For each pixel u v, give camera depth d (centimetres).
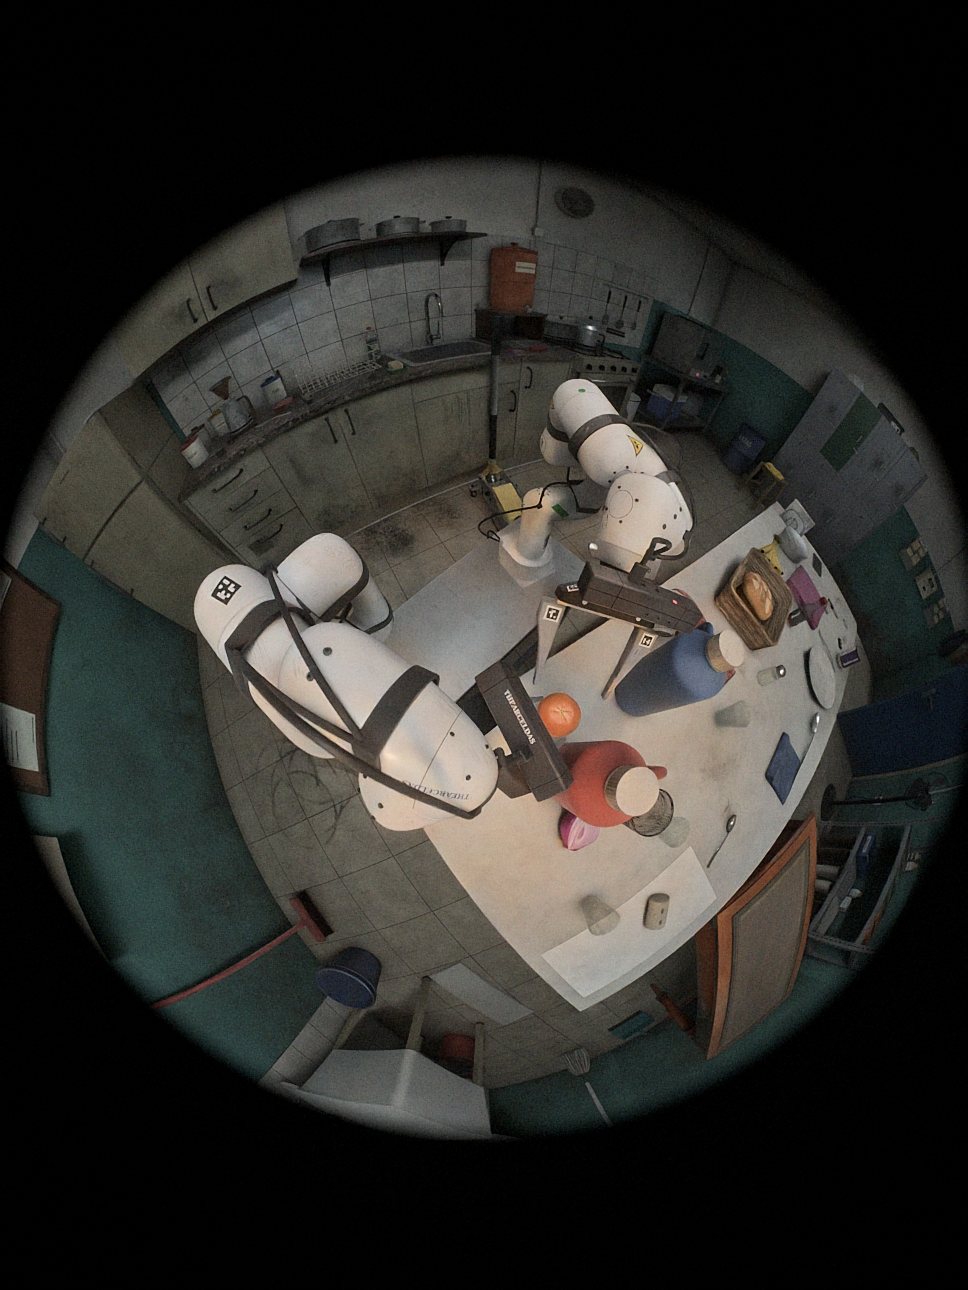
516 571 77.9
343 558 28.2
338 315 66.3
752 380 130.8
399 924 89.9
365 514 153.2
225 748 113.2
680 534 25.1
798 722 51.0
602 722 52.3
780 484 165.1
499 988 76.2
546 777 21.3
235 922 54.0
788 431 135.0
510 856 43.7
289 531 123.2
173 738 84.9
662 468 27.0
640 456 25.5
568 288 87.0
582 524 165.1
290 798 108.3
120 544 48.6
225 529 94.9
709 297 76.9
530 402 129.6
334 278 44.0
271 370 73.7
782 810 42.9
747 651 58.0
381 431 107.1
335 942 81.7
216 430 74.7
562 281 81.0
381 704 15.0
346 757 9.8
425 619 76.1
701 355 117.7
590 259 61.2
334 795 110.8
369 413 95.4
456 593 78.9
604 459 25.7
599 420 24.6
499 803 47.1
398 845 104.7
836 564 156.8
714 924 35.5
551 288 86.3
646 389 203.6
